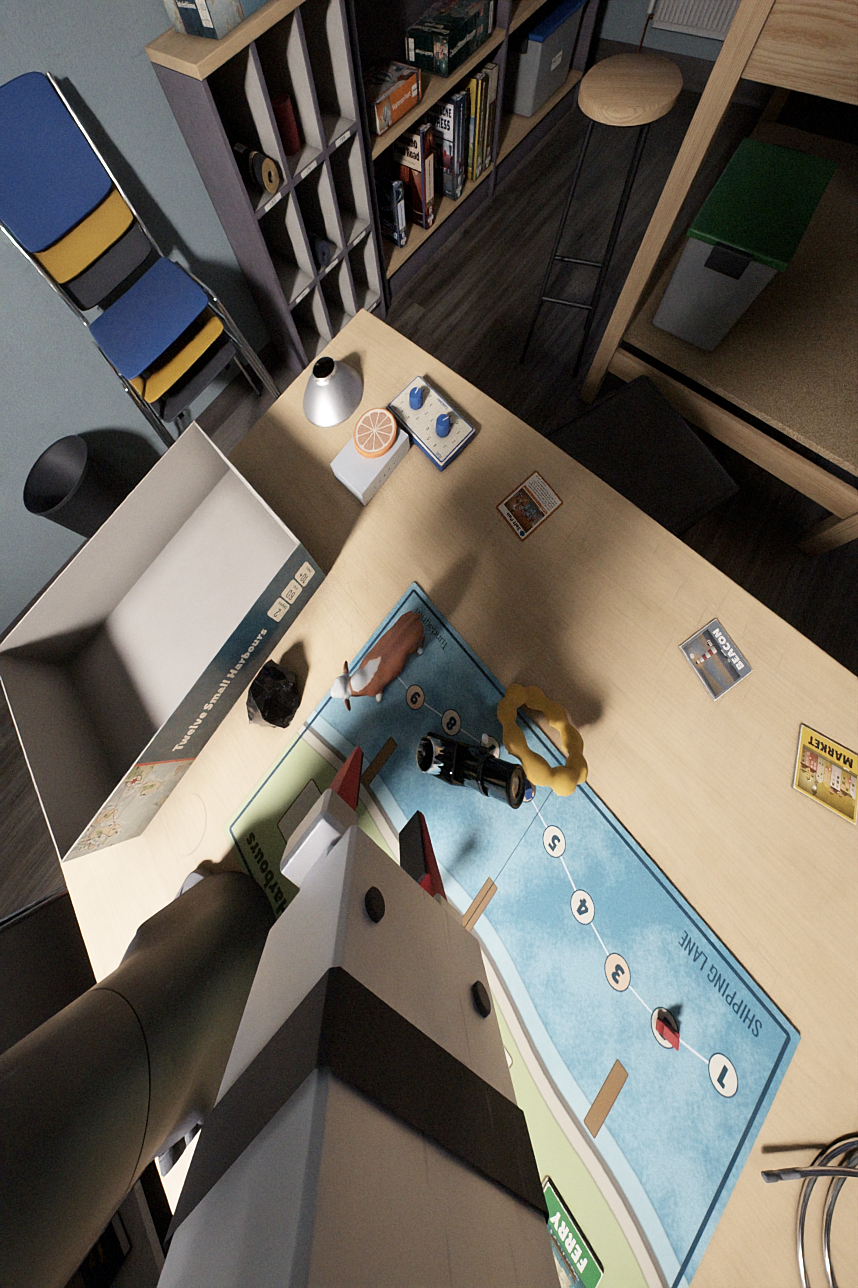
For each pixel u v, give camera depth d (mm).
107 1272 696
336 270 1423
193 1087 215
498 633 374
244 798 362
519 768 267
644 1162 238
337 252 1305
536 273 1608
